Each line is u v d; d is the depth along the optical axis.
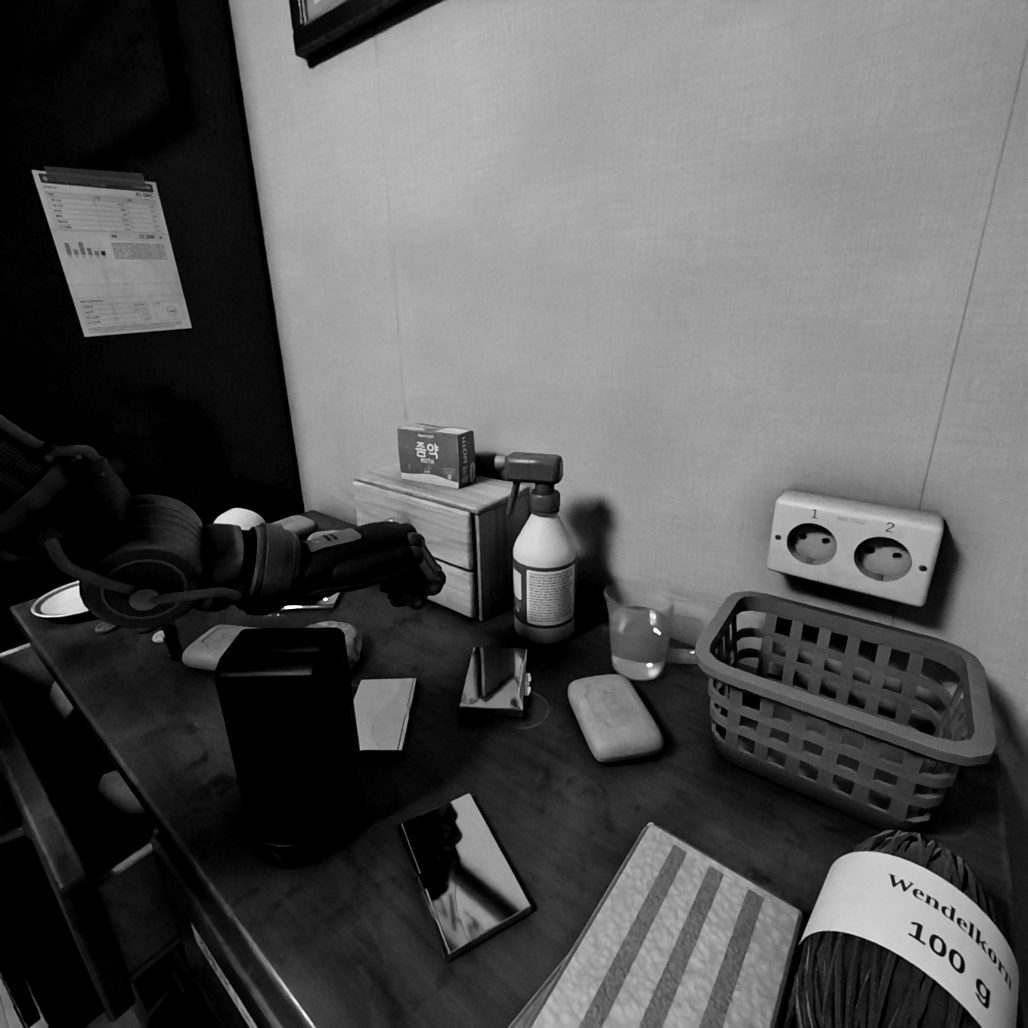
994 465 0.409
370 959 0.313
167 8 0.776
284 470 1.048
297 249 0.890
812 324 0.460
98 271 0.768
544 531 0.575
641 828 0.388
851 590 0.460
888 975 0.236
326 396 0.947
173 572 0.320
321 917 0.336
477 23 0.583
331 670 0.352
